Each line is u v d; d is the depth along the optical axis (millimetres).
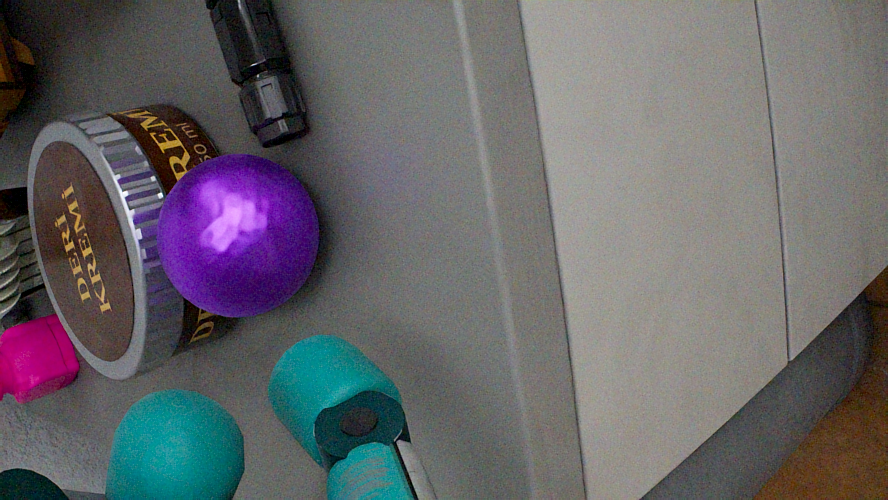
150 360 252
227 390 295
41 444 517
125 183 231
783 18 314
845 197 375
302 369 164
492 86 186
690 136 258
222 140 253
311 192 230
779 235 315
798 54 326
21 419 506
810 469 956
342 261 230
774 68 307
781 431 679
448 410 218
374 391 159
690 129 258
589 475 228
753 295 299
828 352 763
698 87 261
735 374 291
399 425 151
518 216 195
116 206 231
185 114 260
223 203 202
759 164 298
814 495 961
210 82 249
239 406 293
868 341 841
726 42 276
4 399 498
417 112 195
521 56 193
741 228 288
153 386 339
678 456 264
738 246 287
